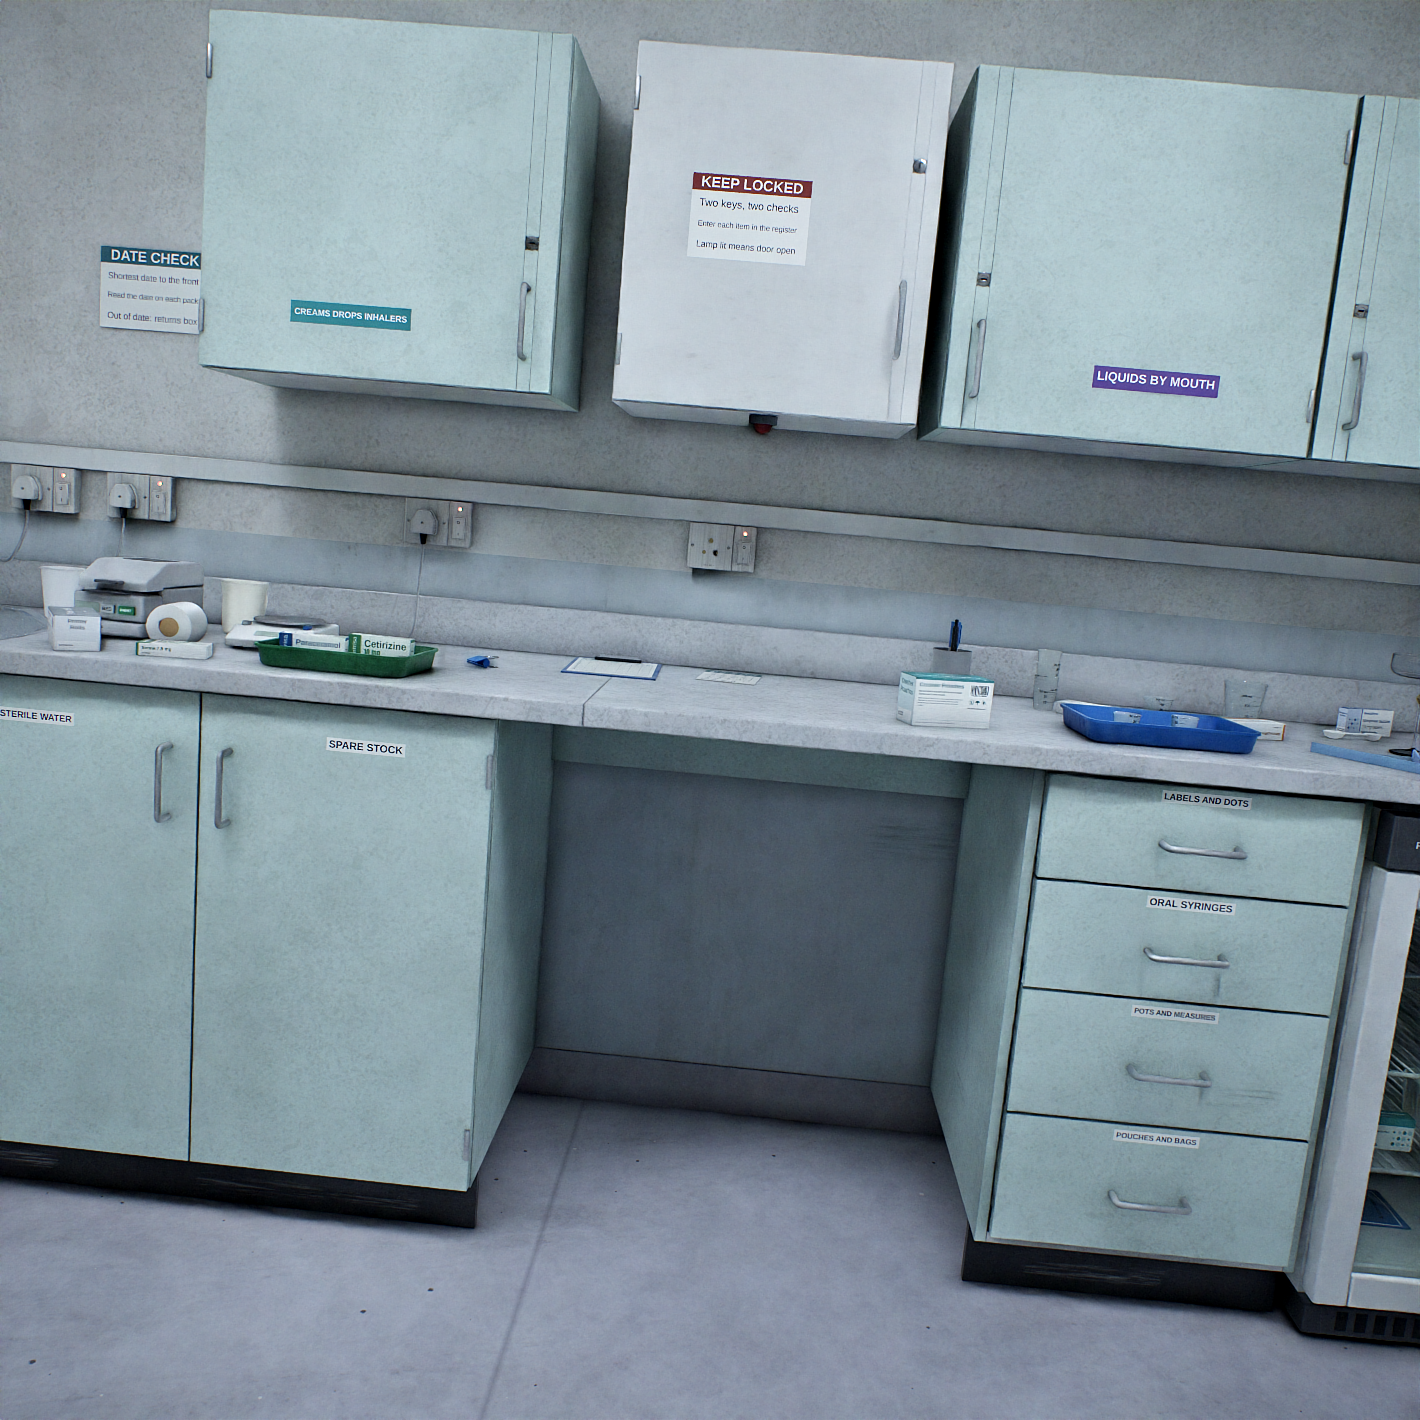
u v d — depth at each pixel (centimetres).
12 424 244.7
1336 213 198.0
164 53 233.6
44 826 195.0
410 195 204.3
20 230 239.4
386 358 208.1
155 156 236.4
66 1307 179.6
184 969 197.2
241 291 207.7
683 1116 254.6
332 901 194.5
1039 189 199.6
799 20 227.7
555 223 203.8
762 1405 172.4
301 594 244.9
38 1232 196.7
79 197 238.1
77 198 238.1
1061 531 238.2
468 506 239.9
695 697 202.5
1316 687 238.3
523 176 203.0
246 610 231.4
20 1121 202.2
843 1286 201.5
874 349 204.8
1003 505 238.1
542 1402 169.2
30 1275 186.0
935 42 227.1
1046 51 226.4
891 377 205.3
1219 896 188.1
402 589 245.7
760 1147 244.6
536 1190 222.1
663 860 250.9
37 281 240.6
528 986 242.6
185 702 191.1
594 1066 257.2
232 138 204.3
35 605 247.8
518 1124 245.3
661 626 242.5
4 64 235.3
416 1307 186.9
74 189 237.9
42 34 234.2
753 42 228.6
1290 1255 197.4
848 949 251.6
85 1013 199.0
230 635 213.3
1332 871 186.5
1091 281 201.2
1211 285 200.4
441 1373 173.1
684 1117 254.2
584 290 232.8
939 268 225.4
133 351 241.7
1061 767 184.2
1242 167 197.7
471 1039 196.6
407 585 245.5
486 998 201.1
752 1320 190.8
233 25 201.8
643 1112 254.8
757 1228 216.1
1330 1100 194.3
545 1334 183.4
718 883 251.0
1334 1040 194.8
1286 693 238.7
